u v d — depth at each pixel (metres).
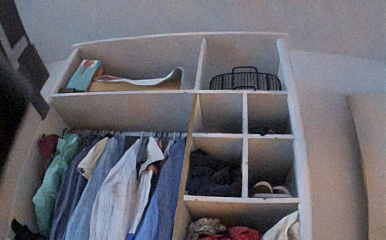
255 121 1.159
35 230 0.994
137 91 1.099
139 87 1.190
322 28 1.681
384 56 1.701
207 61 1.401
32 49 0.199
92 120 1.297
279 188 0.820
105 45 1.369
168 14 1.781
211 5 1.687
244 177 0.807
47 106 0.223
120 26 1.894
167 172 0.865
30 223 0.967
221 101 1.077
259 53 1.313
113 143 1.064
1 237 0.137
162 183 0.832
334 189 1.210
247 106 1.083
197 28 1.858
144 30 1.914
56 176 0.979
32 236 0.831
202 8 1.714
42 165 1.130
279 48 1.175
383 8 1.322
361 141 1.203
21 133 0.187
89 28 1.919
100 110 1.218
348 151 1.328
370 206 0.976
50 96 1.168
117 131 1.281
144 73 1.523
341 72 1.713
